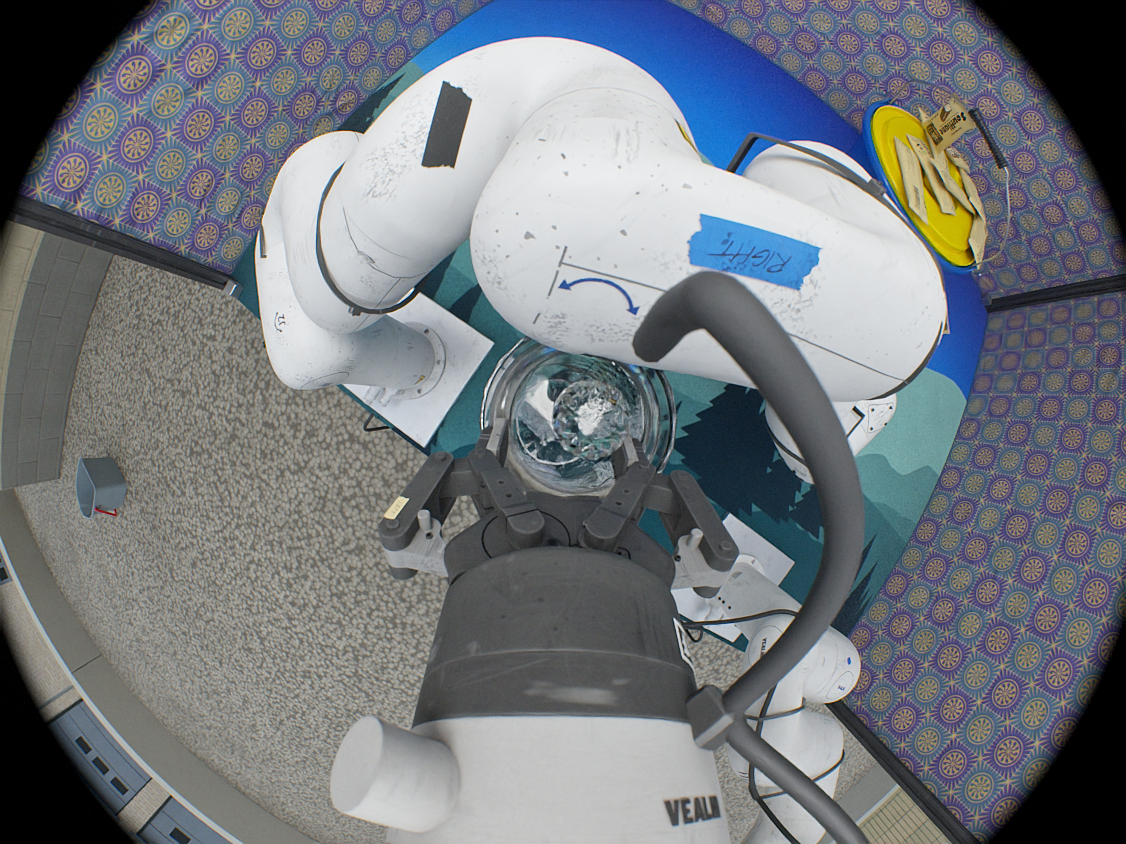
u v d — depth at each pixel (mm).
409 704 1410
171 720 1377
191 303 1235
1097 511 197
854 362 106
